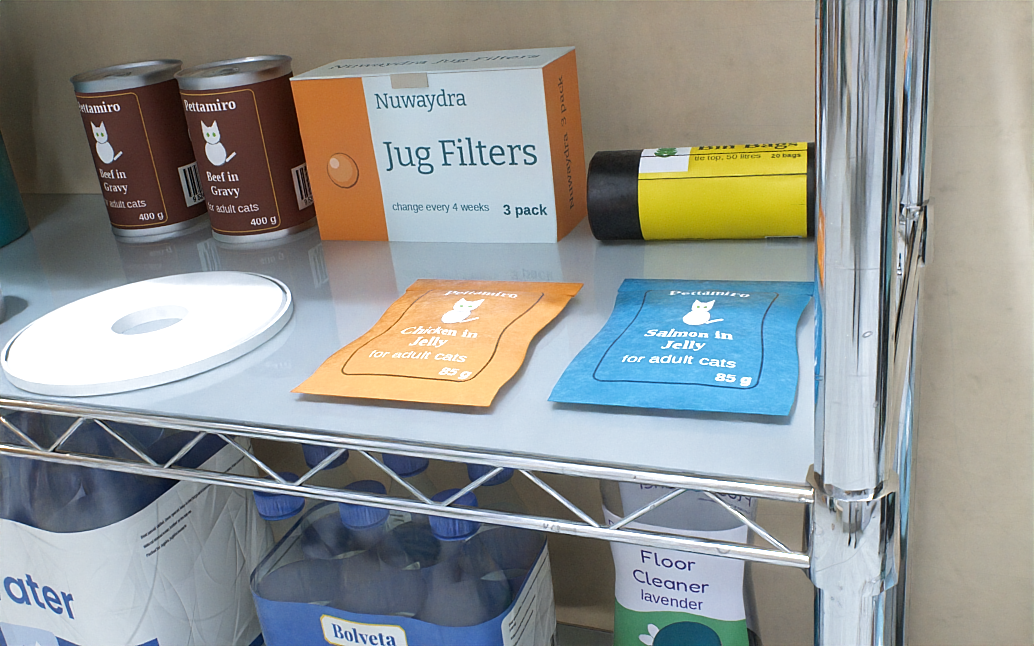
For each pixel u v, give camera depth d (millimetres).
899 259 613
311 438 428
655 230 585
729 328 453
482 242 633
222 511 777
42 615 743
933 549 730
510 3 687
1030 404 663
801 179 550
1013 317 645
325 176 655
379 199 648
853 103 290
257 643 827
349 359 474
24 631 759
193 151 737
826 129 299
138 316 567
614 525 388
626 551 672
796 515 761
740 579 659
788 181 552
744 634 674
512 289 538
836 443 336
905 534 691
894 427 434
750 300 485
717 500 366
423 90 606
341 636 696
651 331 460
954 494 707
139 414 464
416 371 453
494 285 546
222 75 645
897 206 306
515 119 593
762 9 628
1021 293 637
